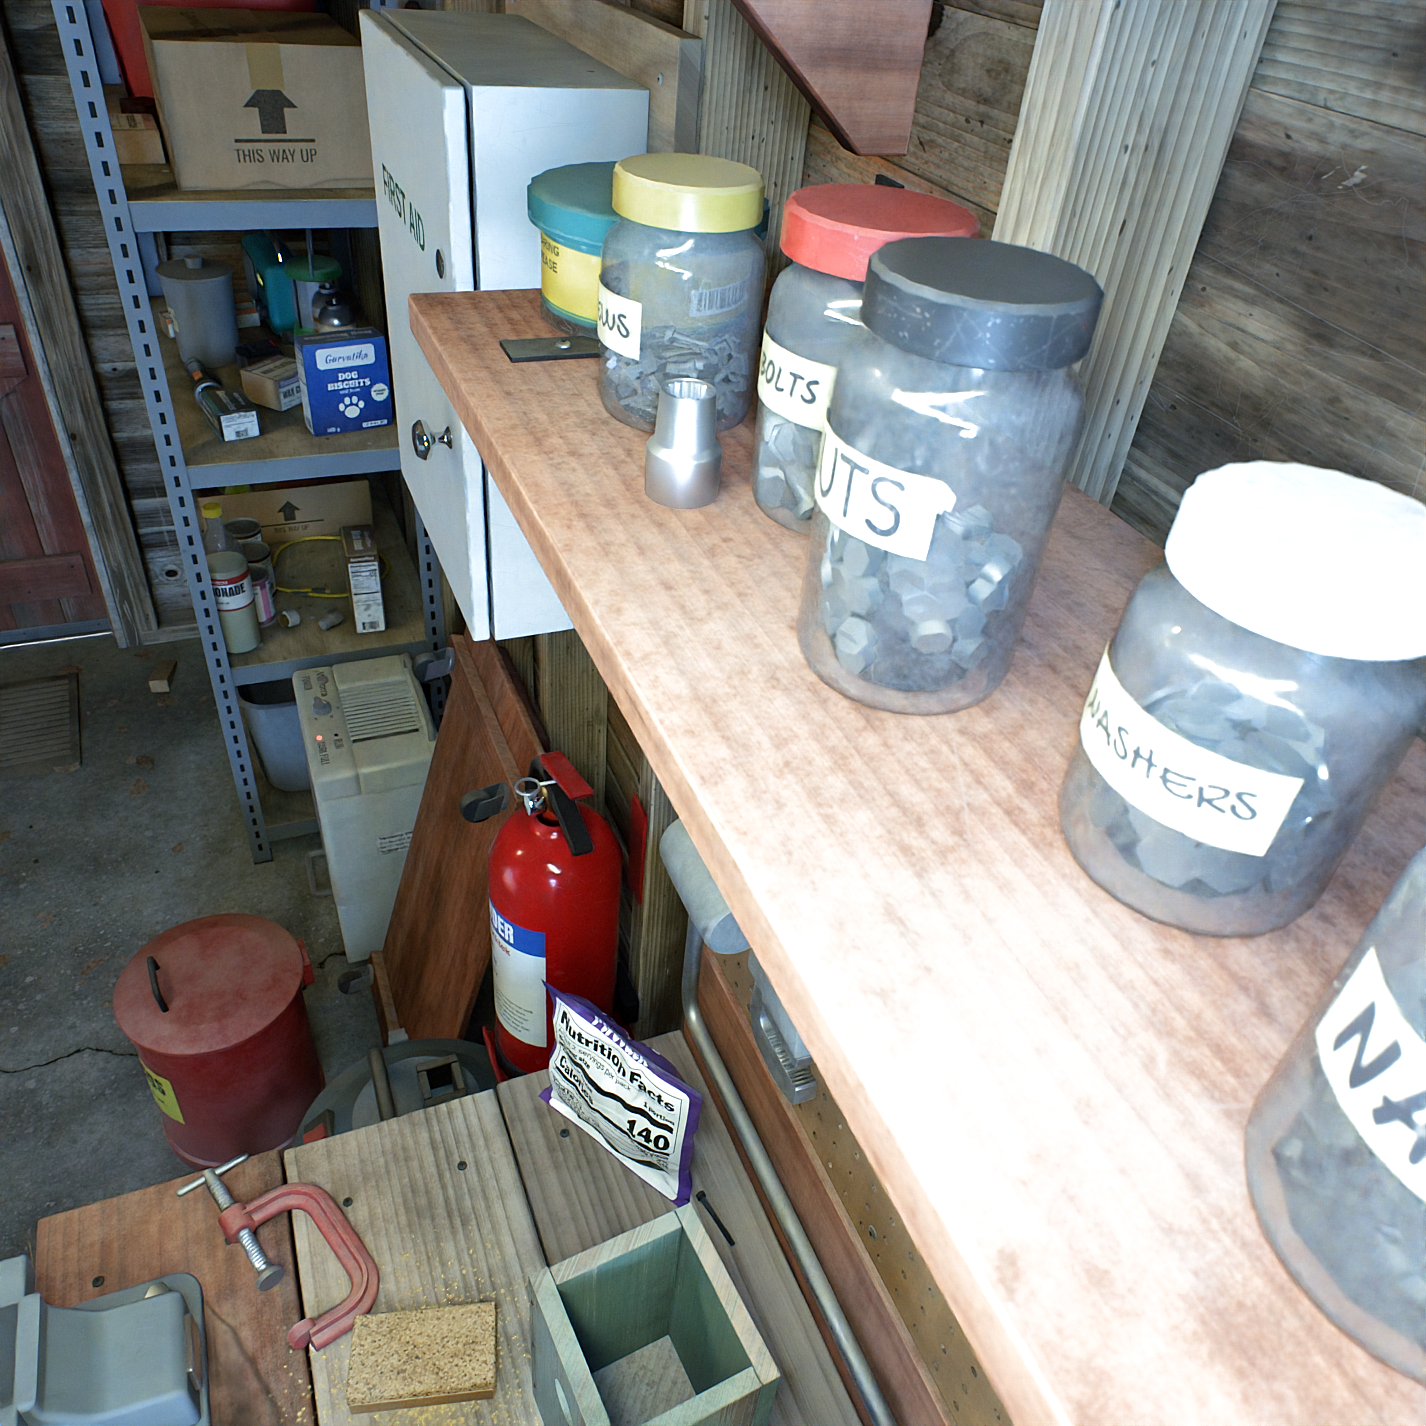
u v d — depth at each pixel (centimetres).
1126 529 46.9
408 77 86.3
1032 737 35.0
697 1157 104.7
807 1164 90.1
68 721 278.6
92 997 217.7
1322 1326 21.3
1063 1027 26.3
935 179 72.1
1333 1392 20.3
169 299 216.9
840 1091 26.1
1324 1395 20.3
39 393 268.4
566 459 47.5
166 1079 176.8
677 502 44.6
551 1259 96.1
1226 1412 19.9
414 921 200.5
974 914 28.9
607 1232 98.4
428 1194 99.6
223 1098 179.7
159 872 244.1
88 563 296.8
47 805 256.9
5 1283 79.0
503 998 129.8
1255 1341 20.9
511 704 162.2
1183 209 51.5
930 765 33.5
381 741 205.2
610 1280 79.4
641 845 124.4
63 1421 75.7
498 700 167.1
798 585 41.0
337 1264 94.2
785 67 53.3
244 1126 185.7
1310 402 49.5
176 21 175.6
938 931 28.3
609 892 120.5
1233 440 53.9
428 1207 98.7
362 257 266.4
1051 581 42.9
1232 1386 20.3
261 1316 90.5
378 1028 217.9
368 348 200.9
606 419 51.1
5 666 295.1
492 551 99.3
